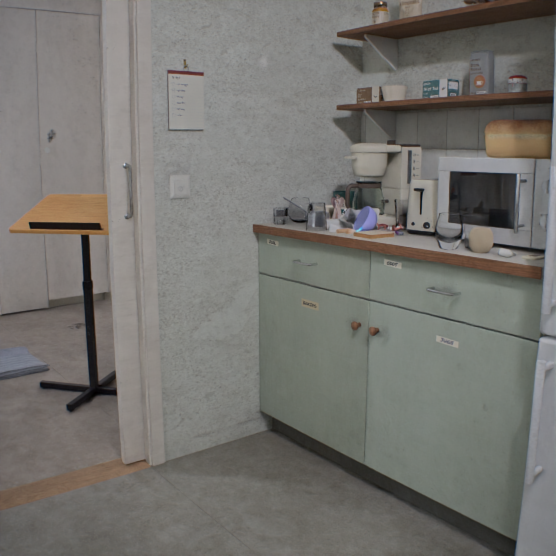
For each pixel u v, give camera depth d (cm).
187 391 247.7
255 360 266.0
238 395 263.2
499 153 199.3
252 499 218.2
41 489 221.3
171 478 232.5
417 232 219.1
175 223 233.8
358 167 239.3
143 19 212.8
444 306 185.9
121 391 234.9
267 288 256.1
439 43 243.9
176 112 225.9
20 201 467.7
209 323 249.4
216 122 238.0
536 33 210.5
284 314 249.0
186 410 248.6
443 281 185.1
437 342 189.4
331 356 229.3
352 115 279.0
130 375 236.3
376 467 216.6
